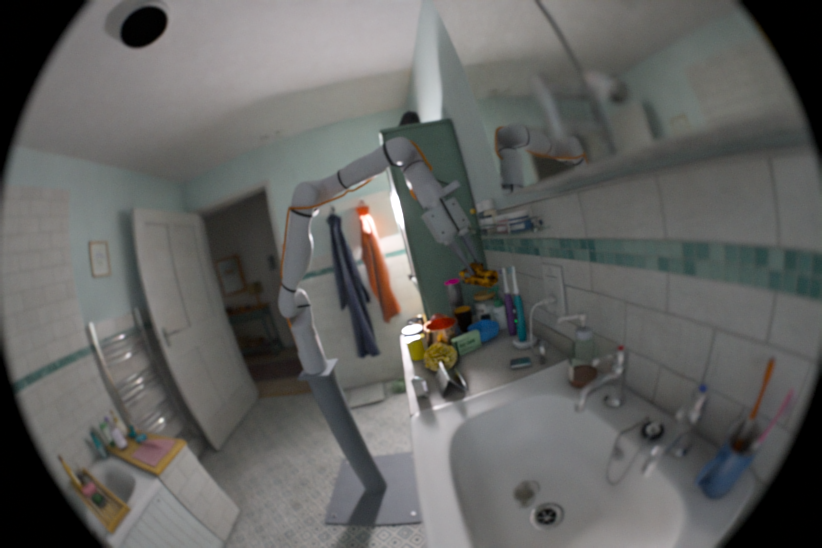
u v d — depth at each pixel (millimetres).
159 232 1359
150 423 874
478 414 486
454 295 996
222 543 468
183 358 1359
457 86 877
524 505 316
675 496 107
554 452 419
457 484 356
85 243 674
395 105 1950
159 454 545
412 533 706
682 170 202
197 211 1896
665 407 262
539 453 435
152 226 1280
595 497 259
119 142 766
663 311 285
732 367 133
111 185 910
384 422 1616
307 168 1993
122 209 1051
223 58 771
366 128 2007
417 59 1239
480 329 909
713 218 169
